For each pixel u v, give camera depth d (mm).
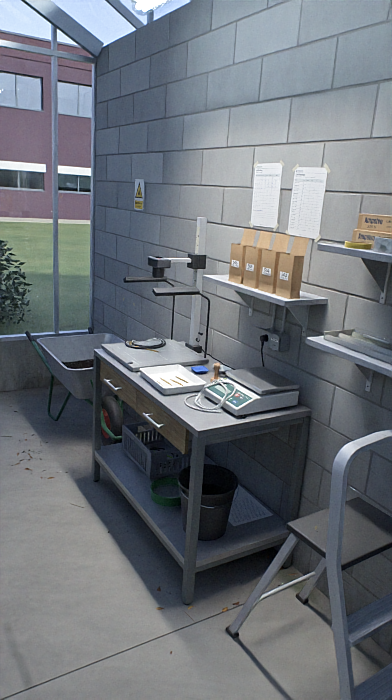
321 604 2462
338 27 2155
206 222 2990
